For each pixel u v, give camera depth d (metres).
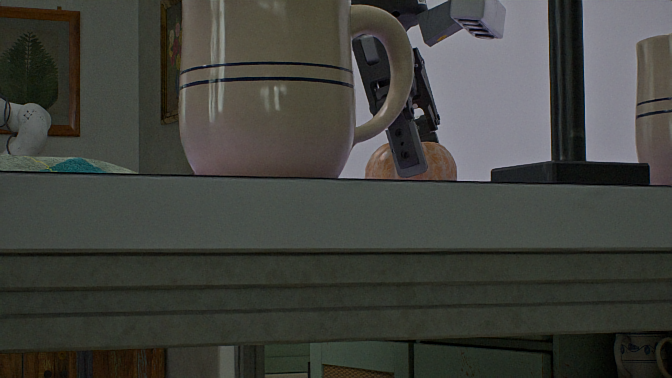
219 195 0.610
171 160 5.575
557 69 0.735
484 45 1.837
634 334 2.237
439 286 0.677
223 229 0.610
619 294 0.722
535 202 0.680
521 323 0.685
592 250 0.695
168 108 5.595
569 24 0.734
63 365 5.344
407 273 0.659
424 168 1.030
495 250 0.670
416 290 0.671
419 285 0.672
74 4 5.890
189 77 0.689
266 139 0.670
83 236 0.583
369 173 1.064
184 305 0.620
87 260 0.593
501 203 0.672
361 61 1.019
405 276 0.659
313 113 0.675
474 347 2.520
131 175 0.594
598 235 0.695
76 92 5.848
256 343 0.625
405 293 0.668
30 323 0.581
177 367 5.471
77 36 5.864
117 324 0.597
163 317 0.606
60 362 5.340
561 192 0.687
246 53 0.671
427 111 1.104
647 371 2.230
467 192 0.664
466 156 1.873
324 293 0.650
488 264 0.679
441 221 0.657
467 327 0.671
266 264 0.628
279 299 0.640
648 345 2.232
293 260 0.634
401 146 1.028
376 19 0.732
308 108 0.674
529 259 0.689
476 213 0.666
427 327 0.662
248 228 0.615
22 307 0.589
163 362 5.512
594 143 1.619
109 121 5.925
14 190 0.571
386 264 0.655
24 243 0.572
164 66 5.624
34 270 0.583
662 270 0.724
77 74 5.854
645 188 0.710
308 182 0.629
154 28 5.800
